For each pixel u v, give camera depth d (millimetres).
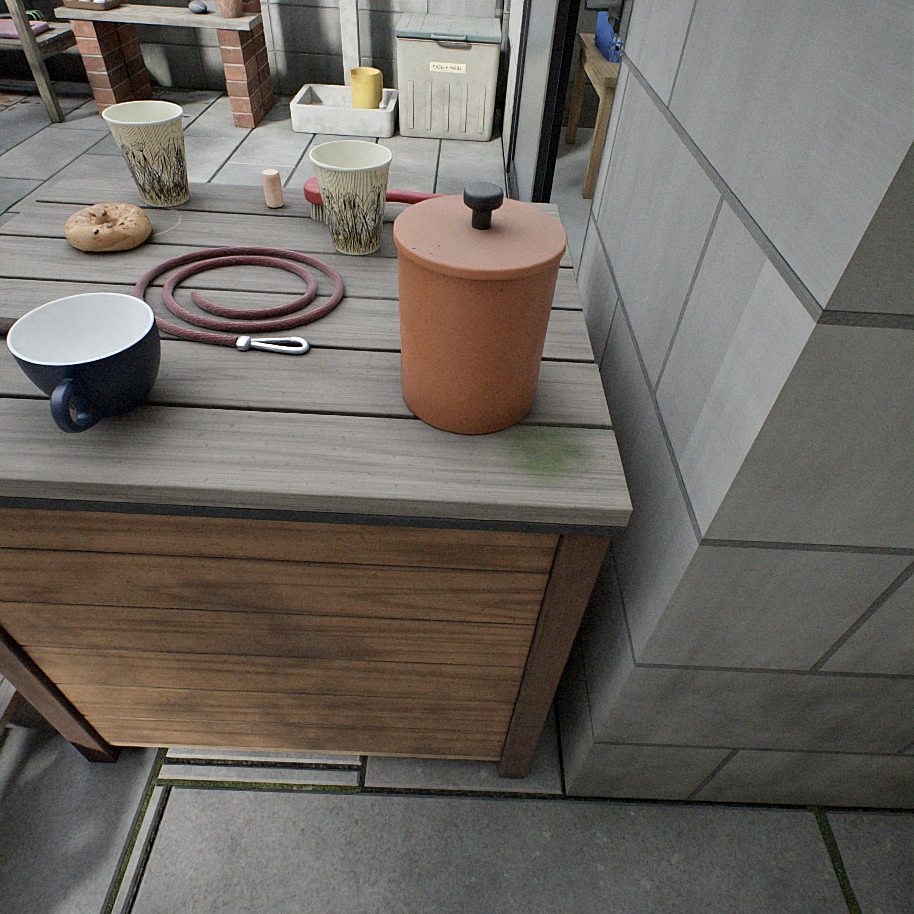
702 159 512
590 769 822
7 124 2794
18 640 664
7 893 782
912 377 365
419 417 510
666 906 809
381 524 470
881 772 810
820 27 351
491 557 543
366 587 580
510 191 2534
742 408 421
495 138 3015
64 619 631
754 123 424
